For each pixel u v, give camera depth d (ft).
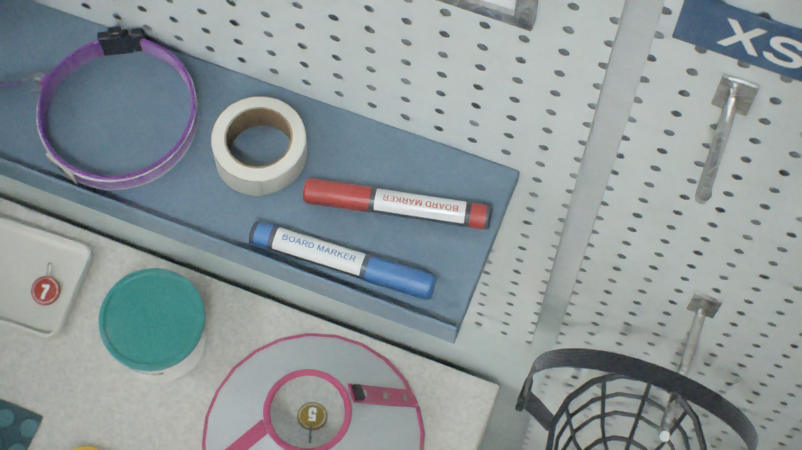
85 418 4.732
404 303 3.111
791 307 3.343
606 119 3.056
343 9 2.903
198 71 3.340
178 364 4.647
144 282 4.689
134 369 4.587
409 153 3.258
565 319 3.954
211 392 4.773
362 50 3.027
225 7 3.086
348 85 3.195
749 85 2.571
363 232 3.178
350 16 2.918
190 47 3.326
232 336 4.854
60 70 3.273
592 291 3.708
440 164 3.247
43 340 4.841
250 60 3.269
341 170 3.239
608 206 3.240
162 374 4.675
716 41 2.493
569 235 3.648
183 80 3.330
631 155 2.989
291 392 4.776
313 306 4.956
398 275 3.075
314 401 4.764
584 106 2.883
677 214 3.175
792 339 3.501
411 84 3.079
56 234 5.000
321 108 3.302
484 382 4.796
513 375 4.803
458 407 4.760
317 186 3.157
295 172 3.191
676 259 3.350
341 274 3.137
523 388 3.847
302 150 3.170
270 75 3.299
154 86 3.323
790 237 3.040
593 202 3.430
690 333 3.487
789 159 2.761
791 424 4.017
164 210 3.195
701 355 3.814
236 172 3.144
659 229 3.245
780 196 2.902
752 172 2.860
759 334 3.582
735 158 2.837
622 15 2.687
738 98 2.622
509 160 3.224
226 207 3.199
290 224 3.184
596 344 4.035
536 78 2.857
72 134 3.270
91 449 4.648
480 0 2.637
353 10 2.892
